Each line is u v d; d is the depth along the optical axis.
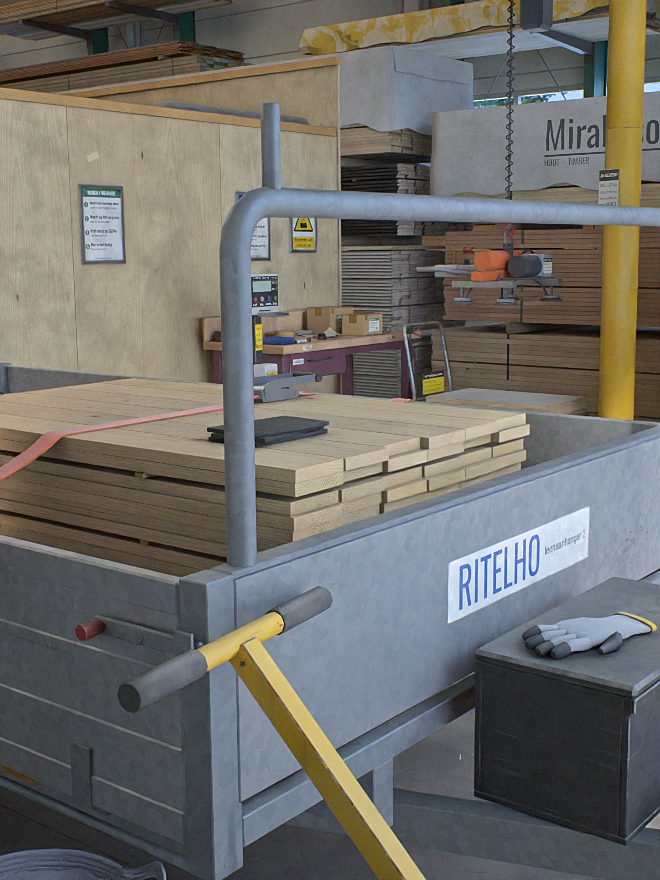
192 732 1.431
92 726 1.554
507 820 1.773
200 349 5.948
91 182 5.293
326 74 6.659
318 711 1.583
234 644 1.326
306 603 1.459
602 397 5.561
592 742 1.699
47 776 1.633
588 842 1.733
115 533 2.101
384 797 1.733
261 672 1.322
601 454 2.238
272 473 1.851
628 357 5.491
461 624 1.867
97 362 5.416
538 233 7.276
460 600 1.856
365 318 6.140
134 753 1.512
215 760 1.424
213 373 6.040
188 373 5.895
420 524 1.743
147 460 2.030
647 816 1.745
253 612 1.456
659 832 1.732
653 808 1.762
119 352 5.518
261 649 1.346
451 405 2.985
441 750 3.156
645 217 2.306
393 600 1.704
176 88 7.403
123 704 1.190
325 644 1.581
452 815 1.802
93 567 1.509
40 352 5.153
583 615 1.963
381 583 1.675
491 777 1.819
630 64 5.270
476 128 7.429
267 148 1.428
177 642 1.398
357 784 1.308
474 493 1.872
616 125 5.330
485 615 1.926
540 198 7.229
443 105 8.321
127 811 1.532
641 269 6.881
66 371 3.922
